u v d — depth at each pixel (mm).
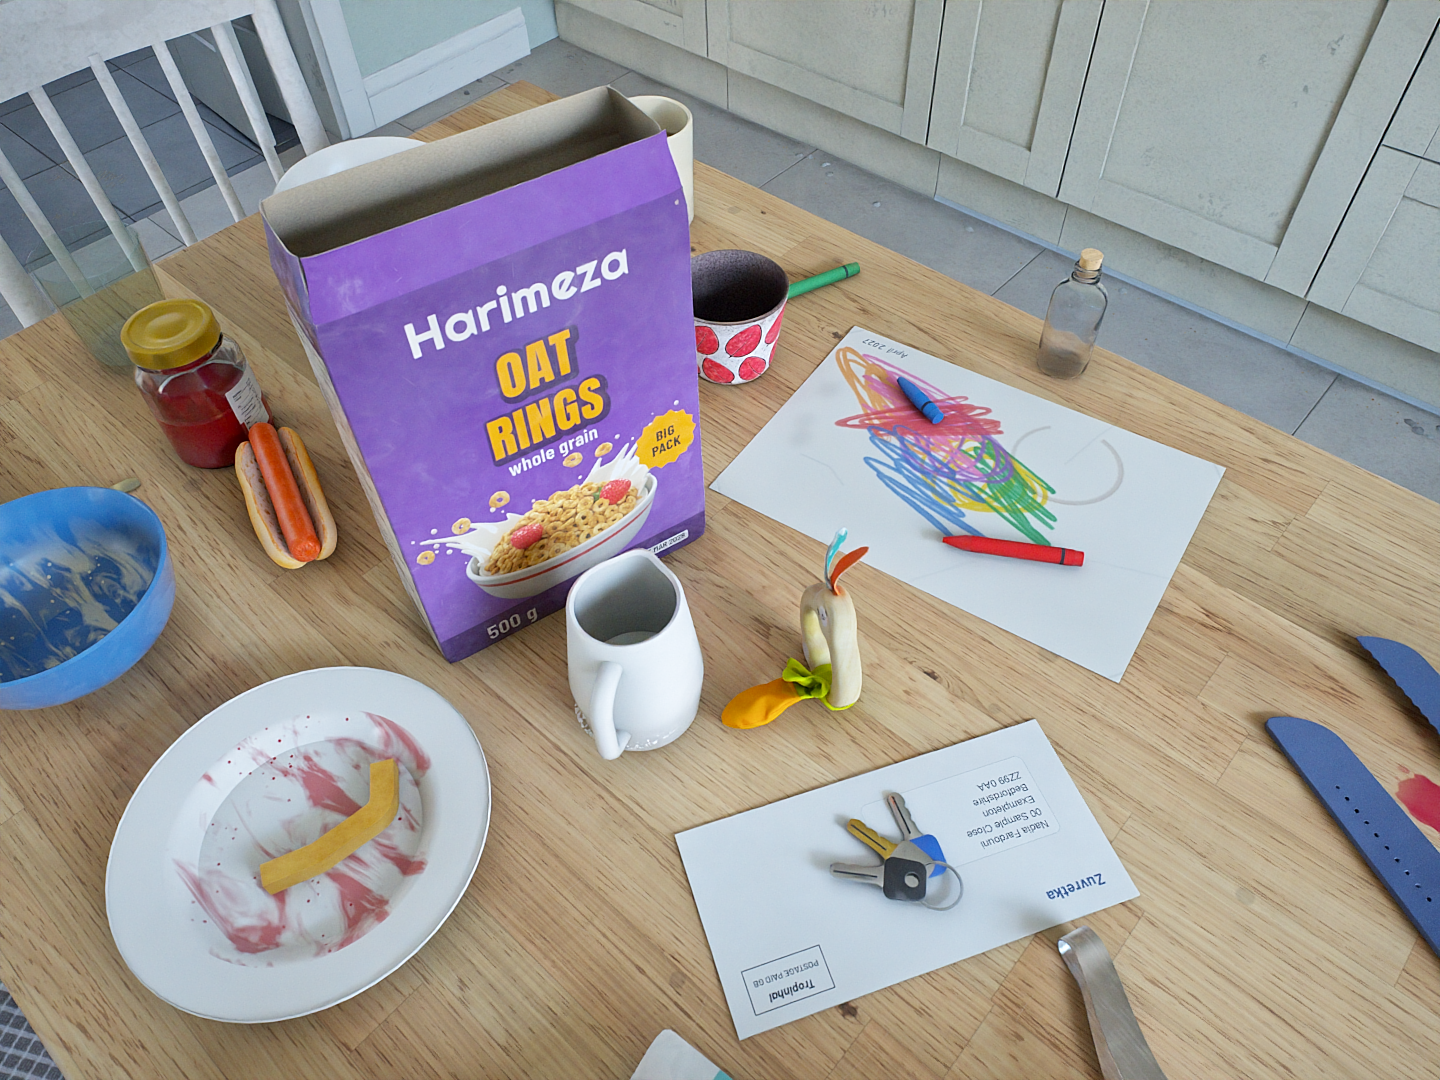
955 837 571
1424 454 1773
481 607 630
